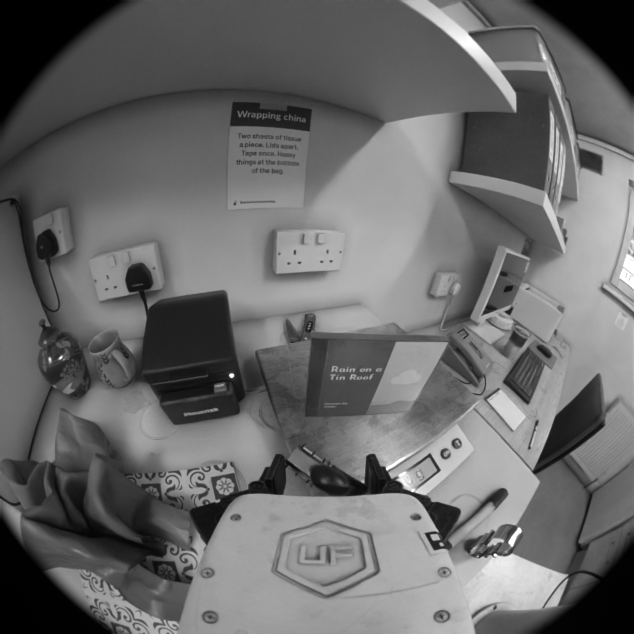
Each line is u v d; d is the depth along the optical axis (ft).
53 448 0.319
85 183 0.515
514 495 0.519
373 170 1.306
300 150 1.046
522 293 3.198
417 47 0.264
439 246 2.042
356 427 0.779
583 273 2.358
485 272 2.886
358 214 1.469
